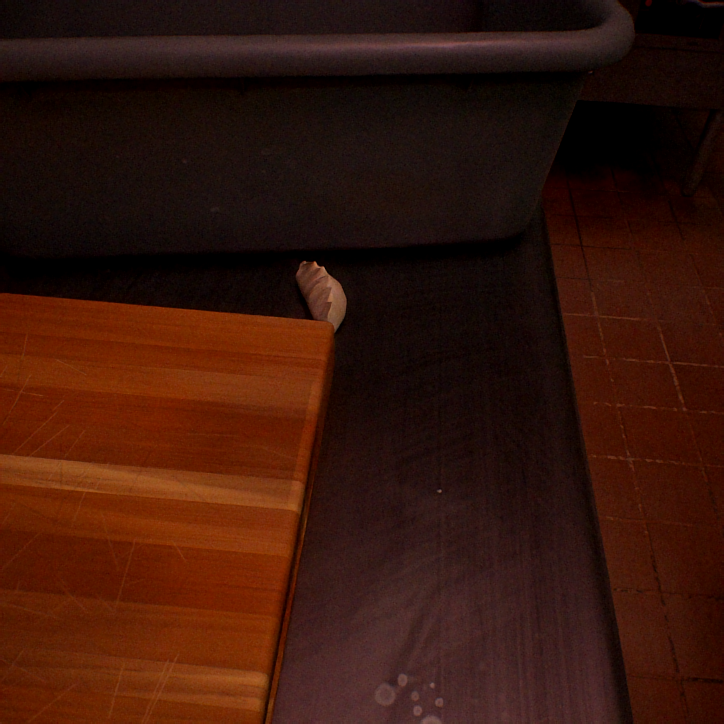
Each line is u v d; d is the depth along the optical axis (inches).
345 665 13.05
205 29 27.90
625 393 67.70
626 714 12.80
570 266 81.24
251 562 12.60
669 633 51.37
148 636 11.63
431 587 14.16
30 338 16.35
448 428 17.02
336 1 27.83
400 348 18.91
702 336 73.67
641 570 54.76
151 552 12.68
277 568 12.54
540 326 19.71
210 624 11.80
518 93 18.16
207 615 11.91
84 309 17.10
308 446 14.49
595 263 81.77
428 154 19.24
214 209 19.83
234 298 20.10
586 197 91.54
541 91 18.19
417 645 13.35
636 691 48.34
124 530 12.97
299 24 28.19
